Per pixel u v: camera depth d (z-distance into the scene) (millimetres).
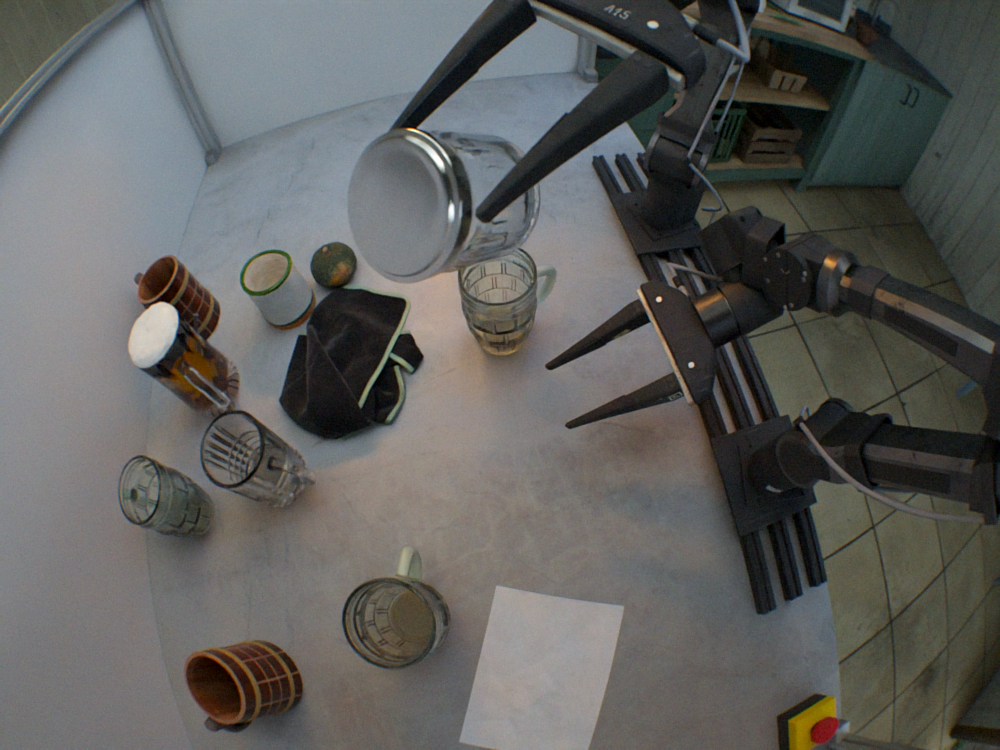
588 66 914
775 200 1787
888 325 253
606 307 644
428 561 497
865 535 1131
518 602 475
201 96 730
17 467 246
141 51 481
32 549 231
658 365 603
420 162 209
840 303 297
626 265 677
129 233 556
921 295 227
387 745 387
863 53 997
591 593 477
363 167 229
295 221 740
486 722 406
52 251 350
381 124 861
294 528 511
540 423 571
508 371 603
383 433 568
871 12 1240
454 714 411
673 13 181
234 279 688
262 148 858
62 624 228
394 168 219
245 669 335
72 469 361
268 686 350
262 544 500
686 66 182
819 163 1638
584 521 516
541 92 900
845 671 915
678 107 523
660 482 533
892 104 1263
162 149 644
